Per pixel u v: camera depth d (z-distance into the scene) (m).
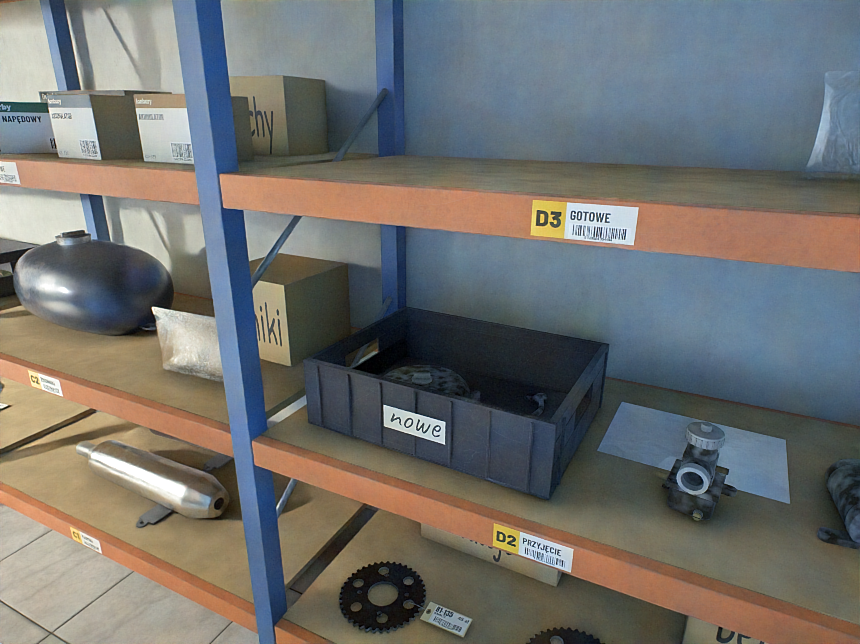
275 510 0.941
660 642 0.964
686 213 0.492
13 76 1.645
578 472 0.788
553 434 0.684
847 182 0.694
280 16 1.192
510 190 0.578
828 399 0.952
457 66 1.058
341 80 1.175
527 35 0.986
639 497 0.737
